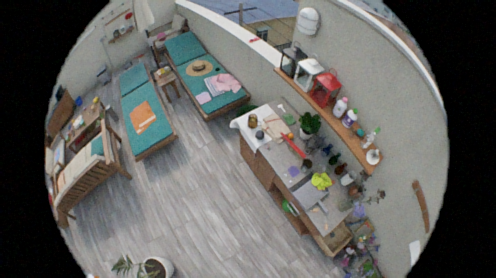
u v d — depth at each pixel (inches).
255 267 71.45
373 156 39.32
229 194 86.28
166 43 105.97
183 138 98.78
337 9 27.51
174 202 83.82
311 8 32.71
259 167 74.98
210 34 94.82
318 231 50.45
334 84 39.49
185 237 76.75
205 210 82.75
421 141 25.37
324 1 28.54
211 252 74.23
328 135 58.73
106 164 71.16
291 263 71.92
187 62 106.29
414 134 27.10
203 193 86.23
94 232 71.39
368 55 29.46
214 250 74.70
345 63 37.14
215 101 91.10
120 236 73.47
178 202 83.91
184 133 100.13
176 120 103.92
